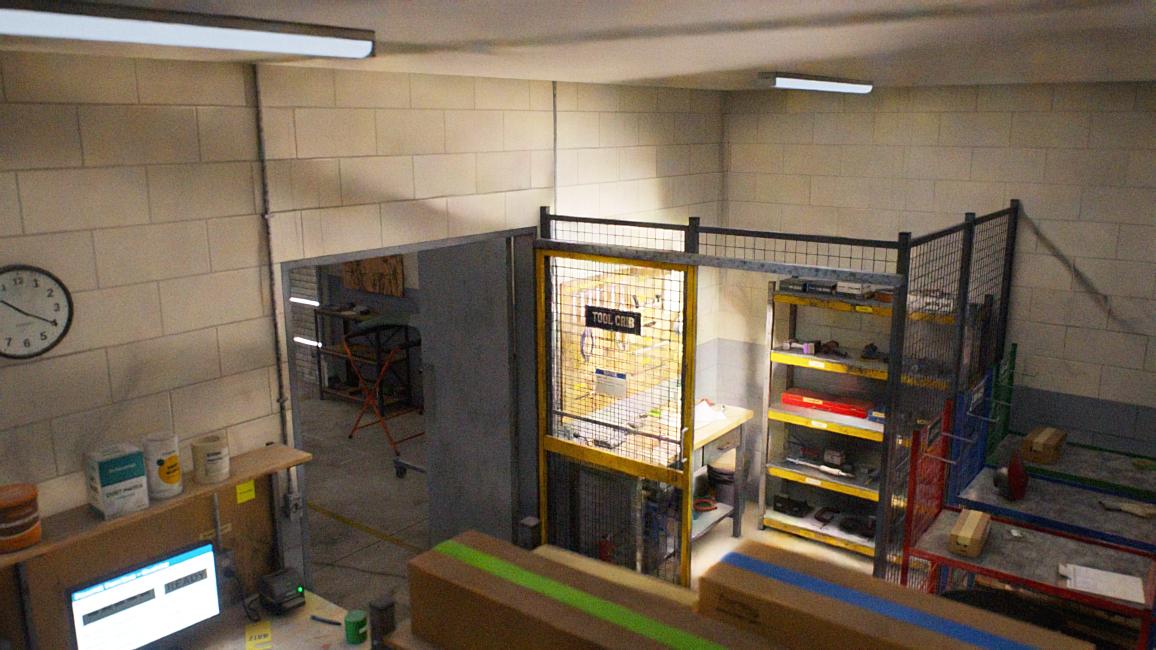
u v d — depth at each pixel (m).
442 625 1.708
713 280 6.419
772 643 1.466
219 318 3.357
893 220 5.650
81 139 2.886
